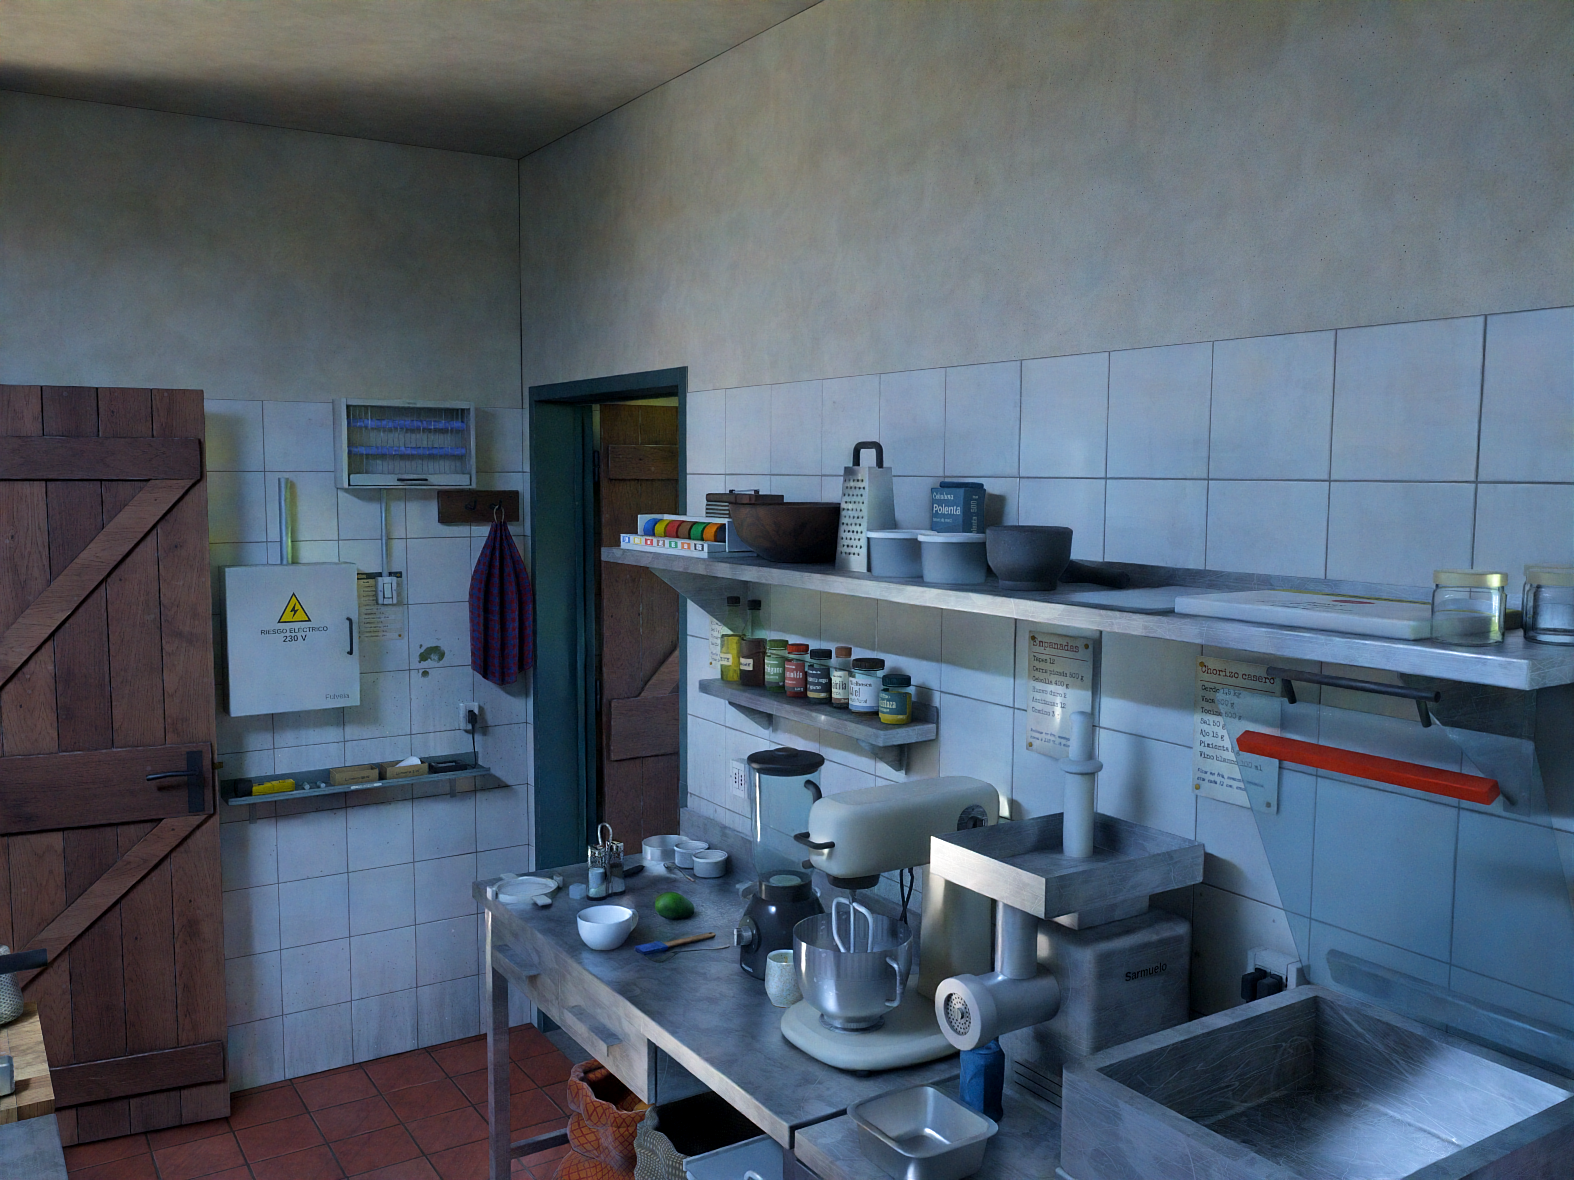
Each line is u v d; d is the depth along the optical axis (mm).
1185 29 1952
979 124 2342
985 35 2315
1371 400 1728
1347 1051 1665
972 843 1998
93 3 2758
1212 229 1931
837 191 2711
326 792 3866
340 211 3859
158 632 3551
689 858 3182
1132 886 1848
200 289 3677
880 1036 2163
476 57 3109
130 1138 3636
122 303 3577
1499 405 1588
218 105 3531
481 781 4239
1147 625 1667
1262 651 1524
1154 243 2022
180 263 3644
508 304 4157
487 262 4109
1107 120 2089
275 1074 3966
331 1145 3605
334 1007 4045
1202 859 1925
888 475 2346
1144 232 2037
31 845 3471
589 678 4303
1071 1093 1474
